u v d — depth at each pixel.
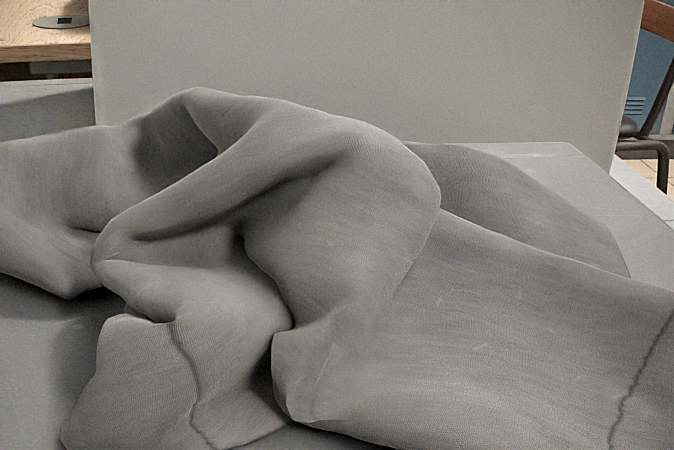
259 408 0.326
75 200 0.440
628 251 0.448
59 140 0.452
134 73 0.616
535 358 0.342
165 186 0.455
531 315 0.362
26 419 0.324
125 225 0.362
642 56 2.385
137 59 0.610
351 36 0.620
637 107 2.476
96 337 0.372
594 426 0.315
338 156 0.346
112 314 0.388
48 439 0.315
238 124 0.382
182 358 0.292
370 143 0.345
